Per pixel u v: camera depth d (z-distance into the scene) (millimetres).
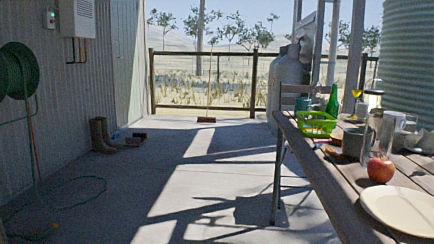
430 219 440
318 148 859
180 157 2703
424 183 603
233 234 1519
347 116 1389
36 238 1361
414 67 2641
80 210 1708
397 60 2847
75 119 2600
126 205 1797
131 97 3940
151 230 1538
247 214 1723
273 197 1561
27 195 1849
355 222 460
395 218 452
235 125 4062
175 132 3618
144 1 4216
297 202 1875
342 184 610
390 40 2970
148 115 4667
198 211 1748
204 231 1542
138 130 3687
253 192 2013
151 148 2958
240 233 1529
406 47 2705
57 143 2330
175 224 1603
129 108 3886
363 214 484
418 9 2505
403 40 2740
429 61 2486
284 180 2223
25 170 1935
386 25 3037
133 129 3734
